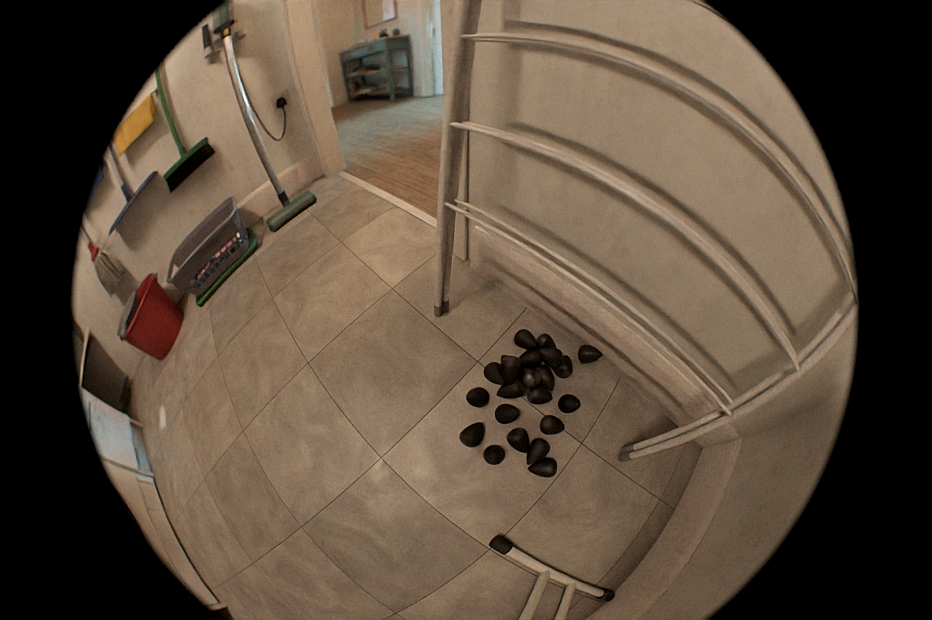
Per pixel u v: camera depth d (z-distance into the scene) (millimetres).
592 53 121
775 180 79
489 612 238
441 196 356
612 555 292
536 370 477
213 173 559
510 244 539
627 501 364
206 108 323
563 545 329
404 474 425
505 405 467
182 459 322
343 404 496
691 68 81
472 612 239
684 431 277
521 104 282
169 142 259
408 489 408
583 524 351
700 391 352
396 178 958
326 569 275
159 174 298
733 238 179
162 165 289
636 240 314
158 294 439
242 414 454
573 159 220
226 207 681
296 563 264
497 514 381
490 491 408
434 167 1000
